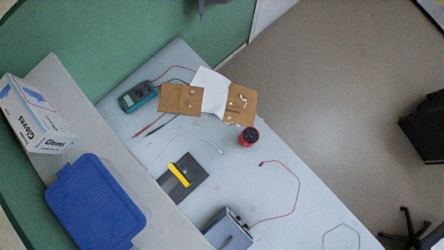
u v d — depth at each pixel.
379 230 1.714
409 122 1.727
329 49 1.995
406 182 1.782
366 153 1.828
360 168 1.806
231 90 1.081
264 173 1.017
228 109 1.064
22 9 0.493
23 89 0.499
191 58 1.116
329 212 0.986
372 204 1.753
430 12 1.976
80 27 0.687
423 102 1.831
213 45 1.532
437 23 2.037
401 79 1.949
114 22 0.779
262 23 1.870
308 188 1.005
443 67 1.980
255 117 1.063
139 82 1.093
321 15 2.059
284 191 1.003
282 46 1.997
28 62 0.629
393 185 1.779
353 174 1.797
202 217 0.982
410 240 1.581
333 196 0.998
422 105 1.825
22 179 0.490
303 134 1.856
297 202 0.994
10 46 0.540
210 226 0.855
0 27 0.472
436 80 1.953
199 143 1.040
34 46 0.606
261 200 0.996
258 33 1.995
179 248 0.525
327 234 0.968
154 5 0.858
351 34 2.026
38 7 0.527
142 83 1.054
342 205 0.991
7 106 0.464
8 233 0.347
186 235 0.530
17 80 0.503
